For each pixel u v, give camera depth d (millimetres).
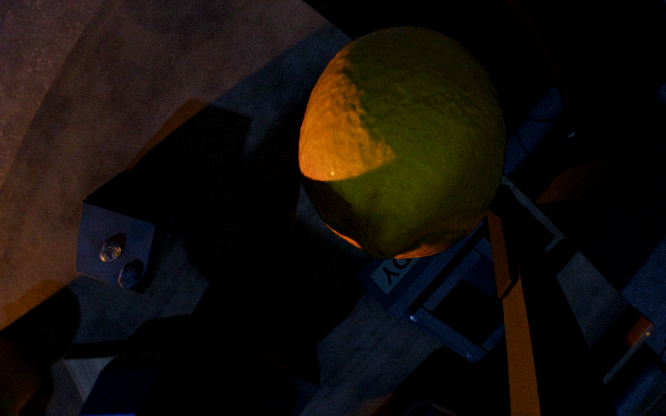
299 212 432
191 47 374
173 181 408
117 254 316
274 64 388
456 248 408
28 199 392
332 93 108
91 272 322
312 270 452
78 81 367
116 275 326
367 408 517
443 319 430
